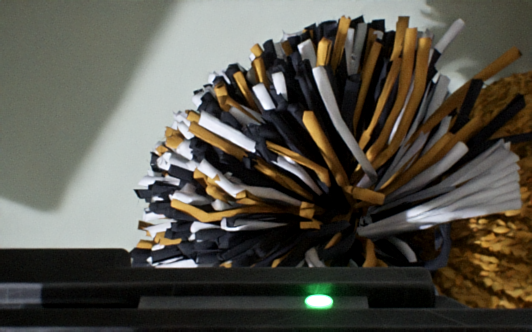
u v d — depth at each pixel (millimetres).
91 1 481
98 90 519
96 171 560
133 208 582
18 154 550
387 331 191
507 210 328
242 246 320
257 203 323
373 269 212
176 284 207
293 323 192
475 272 342
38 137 541
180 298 207
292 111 314
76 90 519
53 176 562
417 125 365
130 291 208
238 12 487
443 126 364
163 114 532
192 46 501
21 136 540
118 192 572
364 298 207
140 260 349
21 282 208
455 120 343
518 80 385
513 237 341
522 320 192
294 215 340
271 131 317
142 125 537
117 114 531
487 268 340
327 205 351
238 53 505
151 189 342
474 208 329
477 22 495
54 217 585
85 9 484
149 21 490
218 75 363
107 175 562
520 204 327
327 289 207
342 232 334
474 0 485
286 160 327
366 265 312
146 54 504
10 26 490
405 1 485
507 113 328
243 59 507
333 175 340
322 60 324
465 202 330
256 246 312
